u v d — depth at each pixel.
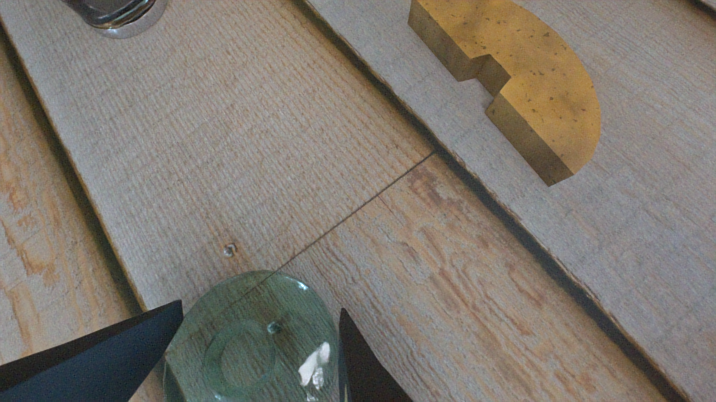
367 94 0.193
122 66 0.214
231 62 0.208
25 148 0.202
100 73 0.214
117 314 0.167
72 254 0.179
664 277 0.152
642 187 0.164
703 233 0.156
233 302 0.164
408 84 0.193
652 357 0.143
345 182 0.178
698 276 0.151
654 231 0.158
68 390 0.076
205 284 0.168
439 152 0.179
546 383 0.143
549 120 0.156
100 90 0.210
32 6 0.238
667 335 0.145
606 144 0.172
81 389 0.079
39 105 0.211
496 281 0.157
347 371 0.075
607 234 0.159
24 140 0.204
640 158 0.169
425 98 0.189
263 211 0.177
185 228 0.178
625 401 0.139
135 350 0.095
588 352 0.145
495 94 0.183
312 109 0.193
